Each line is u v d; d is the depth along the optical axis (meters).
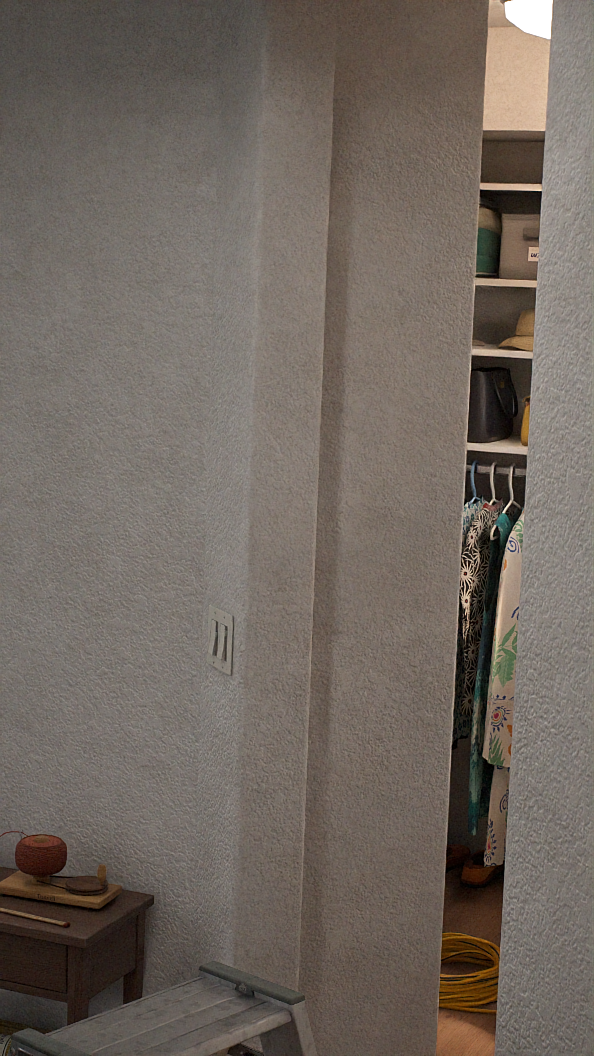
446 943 5.207
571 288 2.547
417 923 3.973
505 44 5.319
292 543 3.605
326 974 3.899
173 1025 2.892
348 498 3.761
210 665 3.739
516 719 2.703
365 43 3.635
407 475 3.809
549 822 2.631
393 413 3.776
